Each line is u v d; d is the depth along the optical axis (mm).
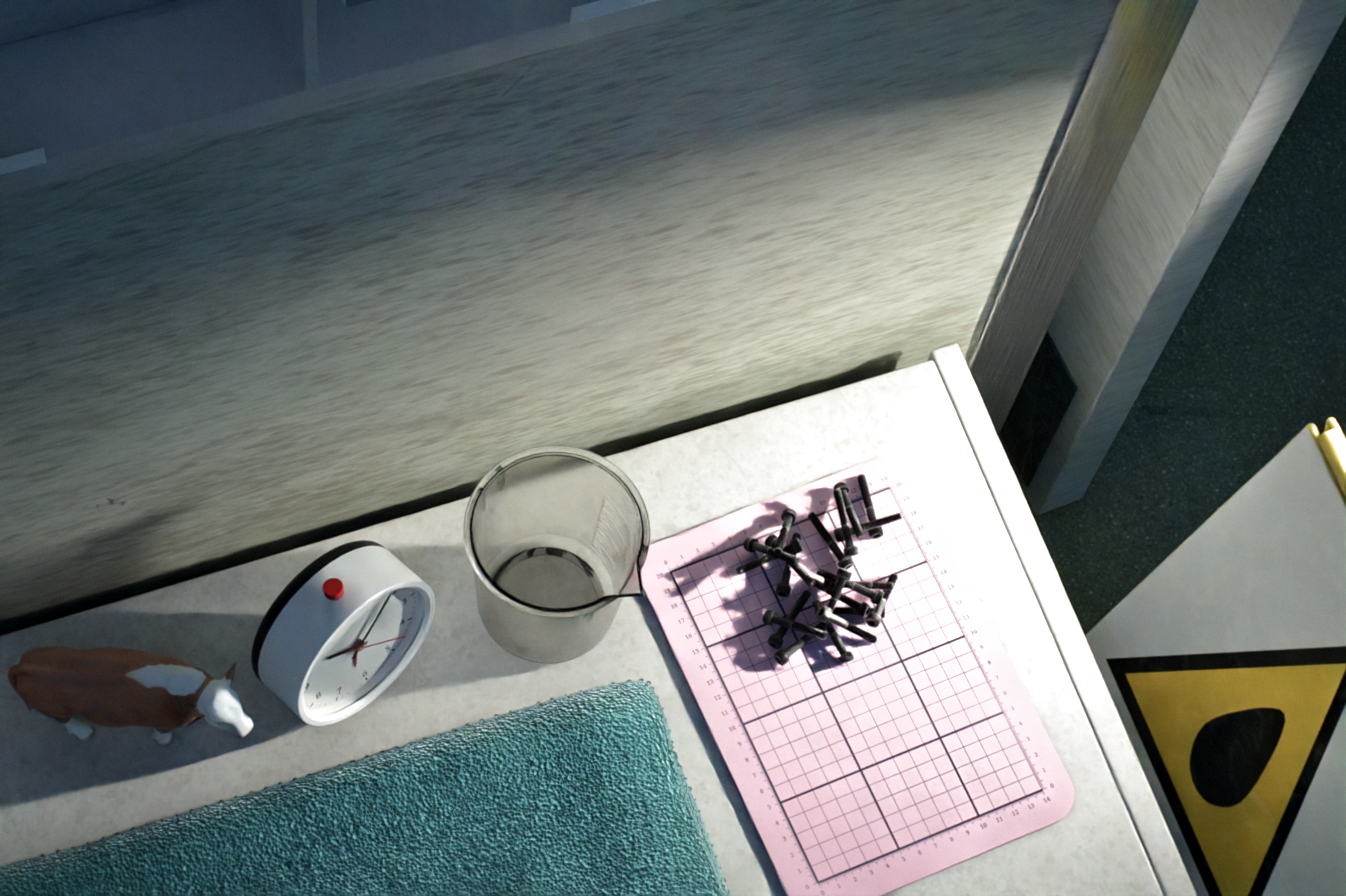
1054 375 2264
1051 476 2346
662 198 1595
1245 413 2470
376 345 1636
